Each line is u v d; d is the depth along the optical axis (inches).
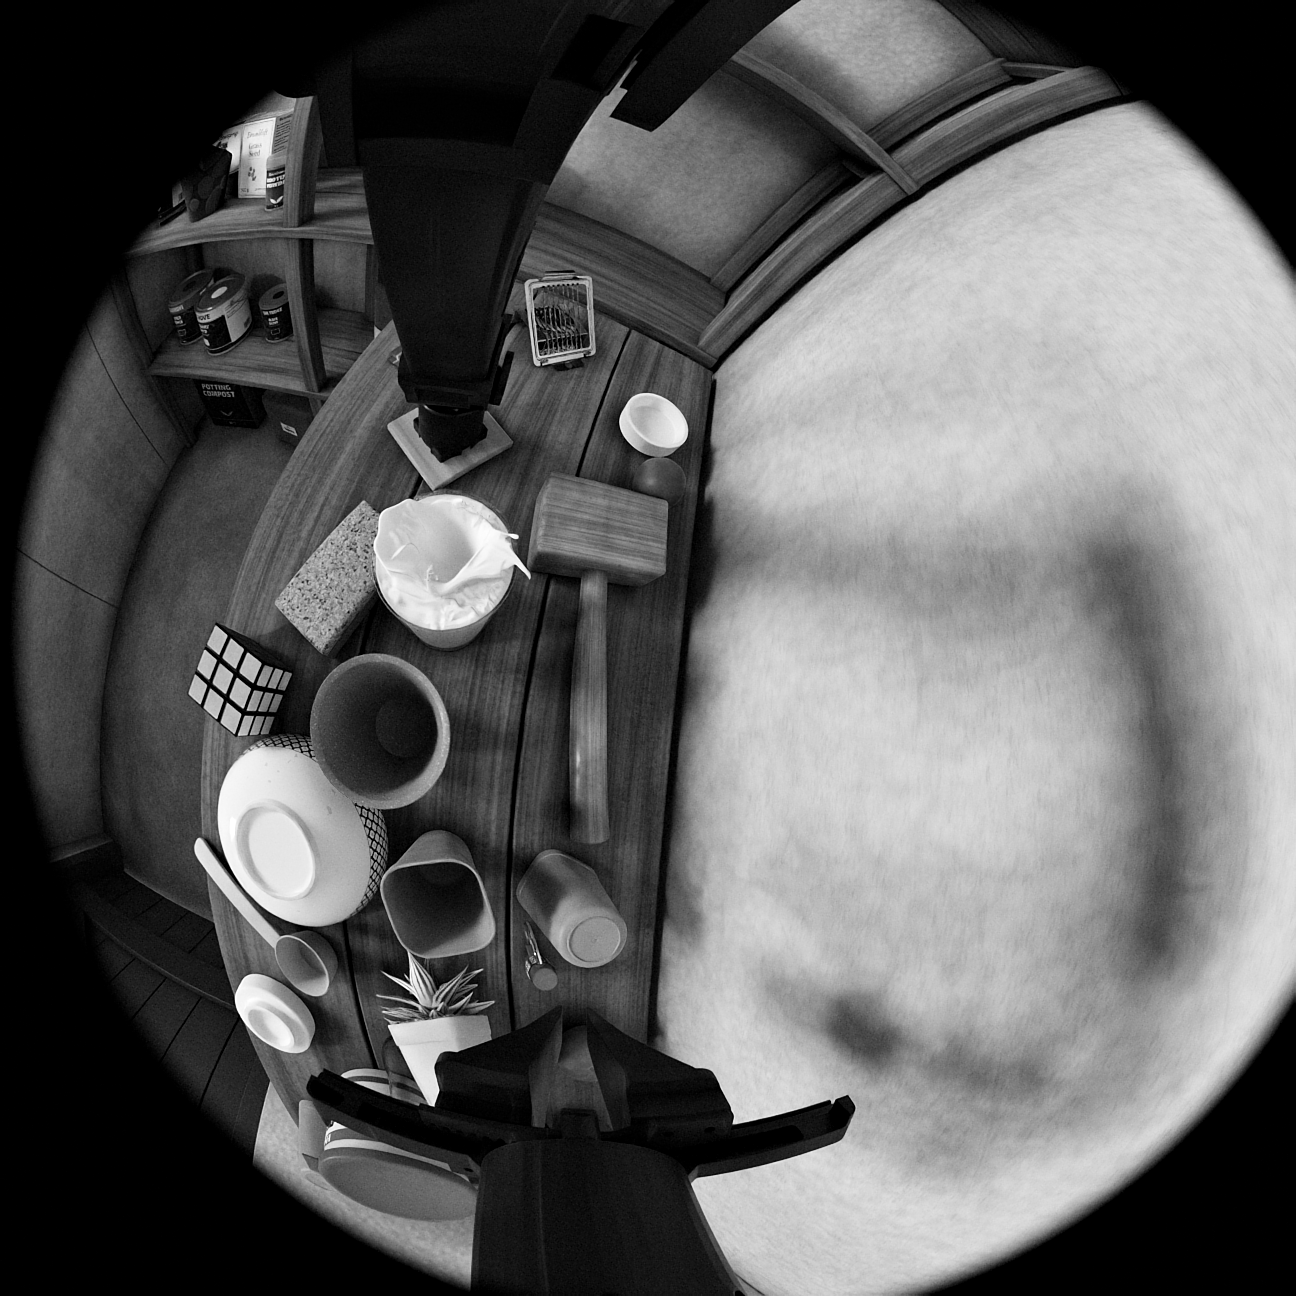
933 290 8.39
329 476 8.88
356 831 6.88
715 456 18.56
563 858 10.95
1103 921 3.02
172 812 11.90
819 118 6.23
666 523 13.75
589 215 17.58
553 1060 3.38
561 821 11.83
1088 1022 2.15
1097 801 3.98
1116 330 3.66
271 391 19.62
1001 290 6.25
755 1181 4.32
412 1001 6.32
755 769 11.37
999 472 6.71
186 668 17.03
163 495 13.89
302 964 4.91
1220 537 2.46
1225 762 2.05
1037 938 3.89
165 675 14.63
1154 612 3.69
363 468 9.68
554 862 10.50
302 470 8.21
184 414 13.04
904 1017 5.11
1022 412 6.17
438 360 5.71
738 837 11.17
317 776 6.54
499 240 2.58
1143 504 3.88
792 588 11.89
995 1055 3.14
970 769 6.25
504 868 10.37
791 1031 7.05
